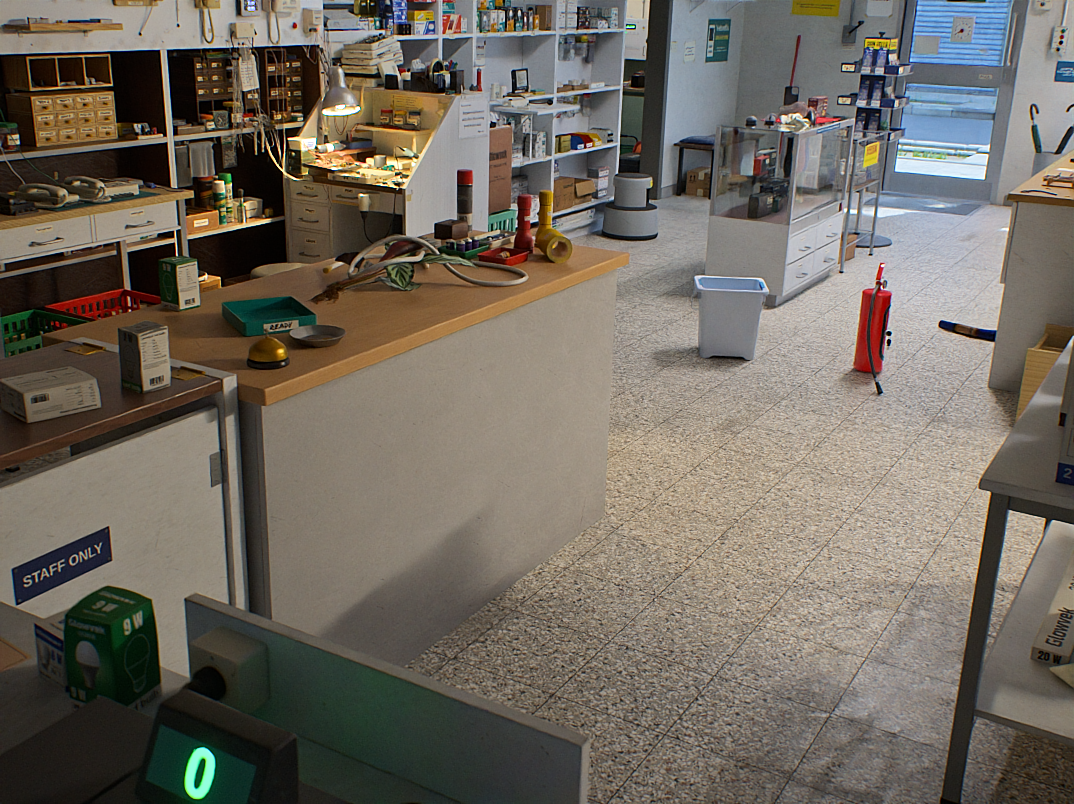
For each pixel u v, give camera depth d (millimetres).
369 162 5834
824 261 7063
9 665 1314
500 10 6980
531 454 3402
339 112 5544
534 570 3546
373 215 5788
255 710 1231
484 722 1070
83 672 1209
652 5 9367
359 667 1134
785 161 6896
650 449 4503
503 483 3293
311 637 1174
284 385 2378
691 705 2905
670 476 4260
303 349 2591
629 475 4257
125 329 2212
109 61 4751
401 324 2802
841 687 3001
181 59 5155
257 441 2409
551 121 7637
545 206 3622
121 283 4823
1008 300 5194
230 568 2466
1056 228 5020
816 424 4819
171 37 4875
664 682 2996
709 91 10323
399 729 1129
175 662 2383
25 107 4517
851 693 2977
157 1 4760
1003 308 5213
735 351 5613
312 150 5556
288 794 965
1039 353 4699
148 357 2216
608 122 8461
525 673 3016
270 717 1222
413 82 5570
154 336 2217
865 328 5423
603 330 3651
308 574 2613
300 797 990
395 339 2684
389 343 2657
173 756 977
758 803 2566
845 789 2621
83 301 4648
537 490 3477
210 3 4940
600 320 3620
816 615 3342
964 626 3312
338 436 2610
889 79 8017
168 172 5004
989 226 9070
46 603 2078
